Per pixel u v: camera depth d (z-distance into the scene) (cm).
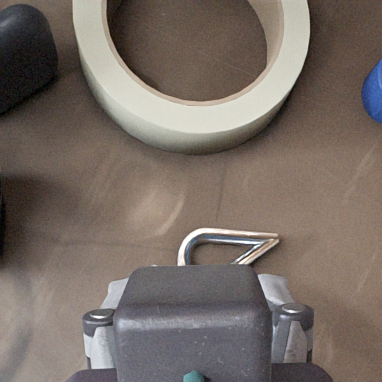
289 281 26.5
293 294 26.5
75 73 25.9
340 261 26.9
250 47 27.1
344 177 27.3
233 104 24.2
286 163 26.9
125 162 25.9
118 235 25.6
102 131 25.9
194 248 26.0
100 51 23.6
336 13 27.8
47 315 25.0
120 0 26.2
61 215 25.4
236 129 24.3
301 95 27.3
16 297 24.9
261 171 26.7
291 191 26.9
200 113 24.0
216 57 26.8
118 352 8.0
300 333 15.4
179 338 7.9
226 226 26.3
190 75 26.6
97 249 25.5
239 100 24.3
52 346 24.9
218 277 9.1
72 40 26.0
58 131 25.6
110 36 26.2
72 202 25.5
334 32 27.7
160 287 8.7
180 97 26.5
